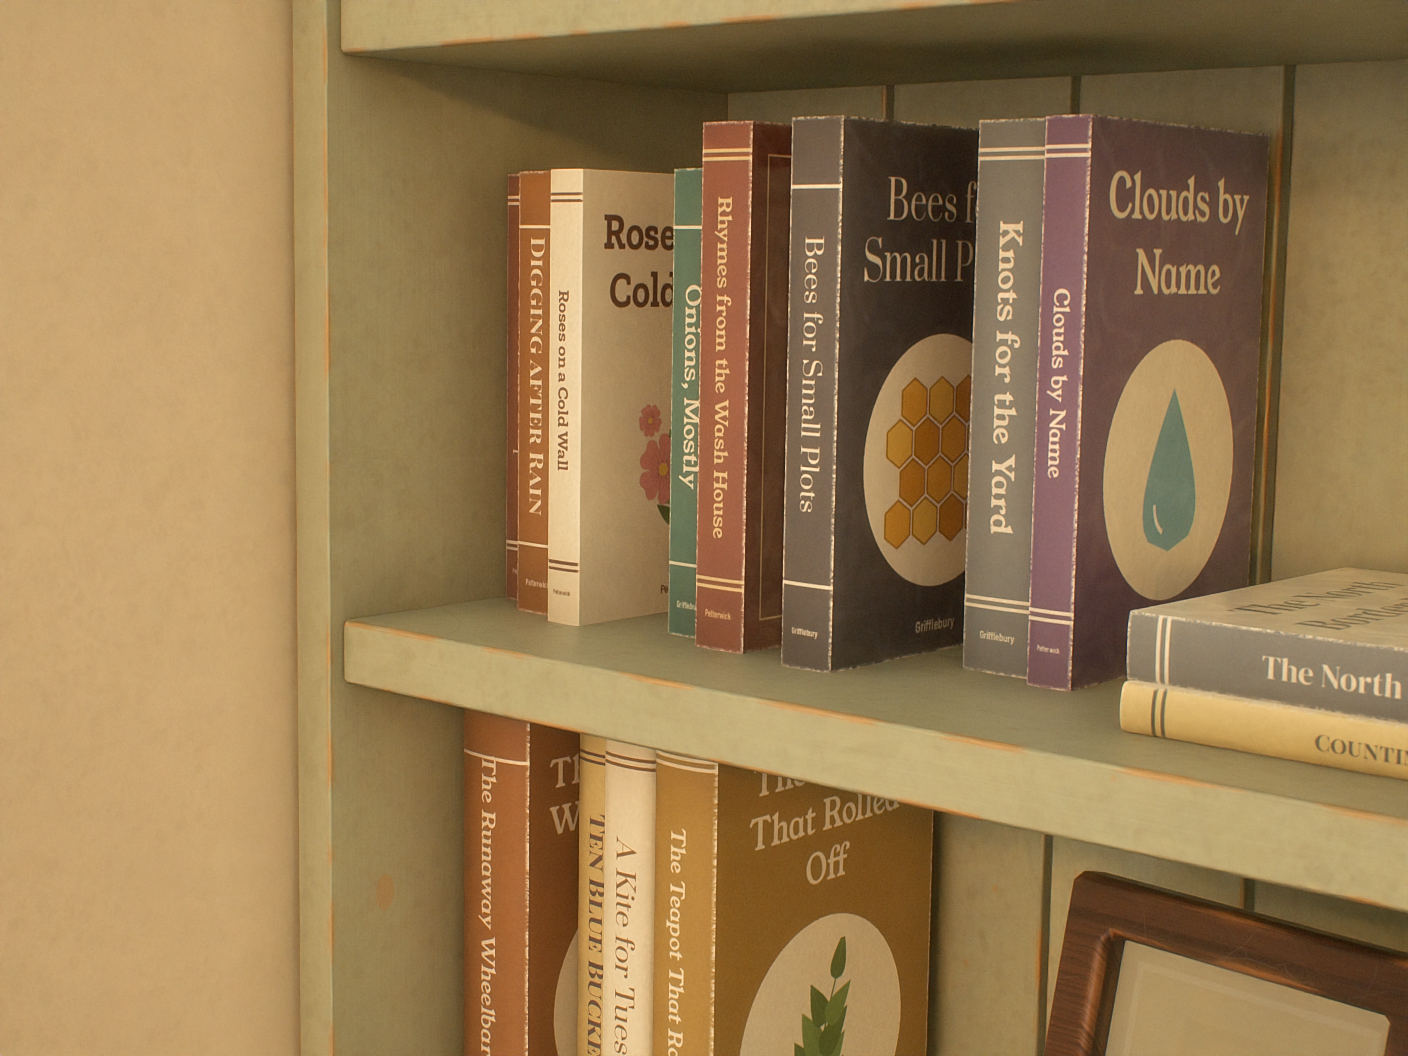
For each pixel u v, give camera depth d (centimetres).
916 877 94.6
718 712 74.9
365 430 88.1
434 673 84.5
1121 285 75.5
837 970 90.9
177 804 86.0
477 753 92.1
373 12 83.6
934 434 81.6
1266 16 67.4
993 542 78.1
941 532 82.5
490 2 79.3
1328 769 64.4
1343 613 69.4
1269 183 84.6
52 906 82.2
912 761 69.5
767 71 89.9
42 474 80.1
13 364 78.8
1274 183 84.5
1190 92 86.5
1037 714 71.6
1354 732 63.8
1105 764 64.9
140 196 82.1
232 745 87.8
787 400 78.4
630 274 87.6
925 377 80.8
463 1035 95.4
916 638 82.0
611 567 88.5
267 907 89.9
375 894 90.8
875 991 93.1
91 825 83.2
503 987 92.3
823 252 76.7
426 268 89.7
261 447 87.5
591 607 87.8
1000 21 70.0
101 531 82.3
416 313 89.5
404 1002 92.6
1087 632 76.0
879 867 92.4
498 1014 92.6
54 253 79.6
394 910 91.7
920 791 69.4
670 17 73.6
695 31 74.5
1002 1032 96.4
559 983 93.3
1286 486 85.2
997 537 78.0
